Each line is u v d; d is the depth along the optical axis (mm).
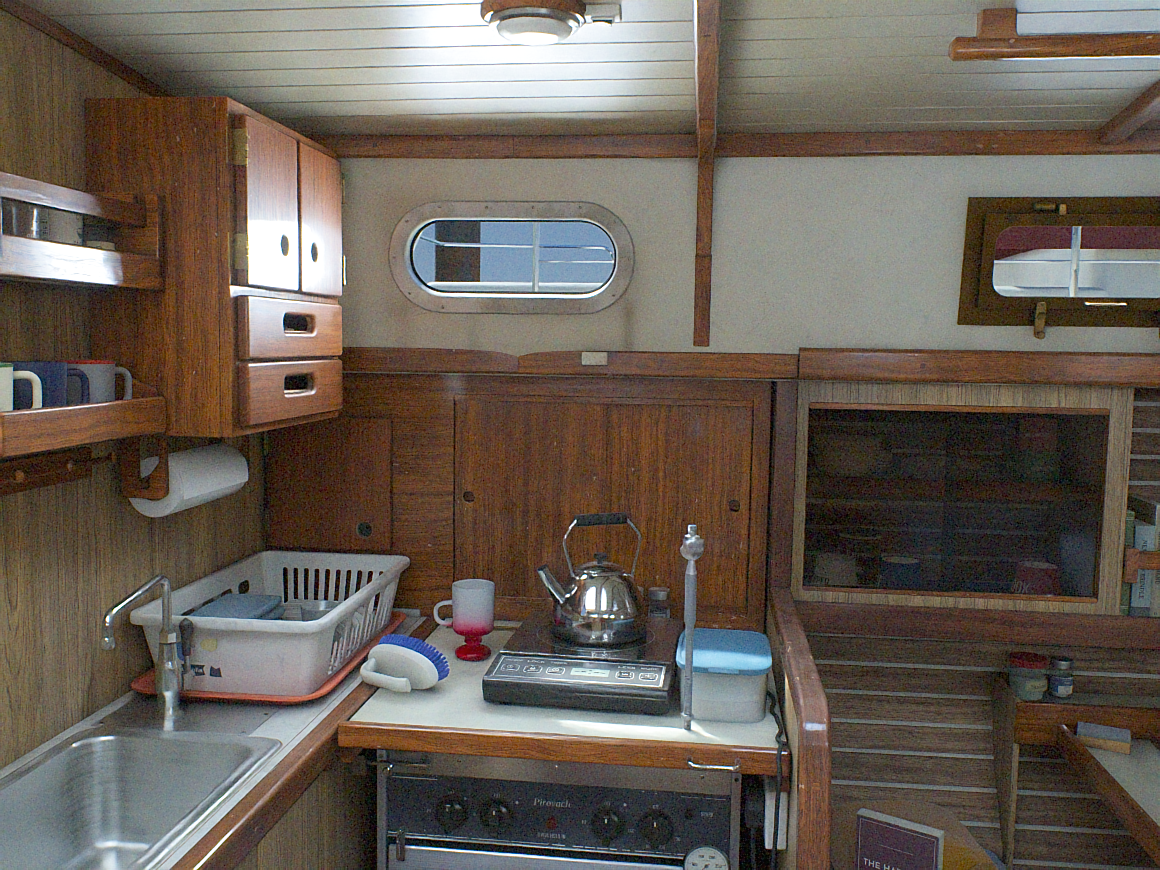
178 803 1420
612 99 1662
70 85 1429
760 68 1508
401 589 2078
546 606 2043
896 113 1691
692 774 1530
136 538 1627
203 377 1473
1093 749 2019
